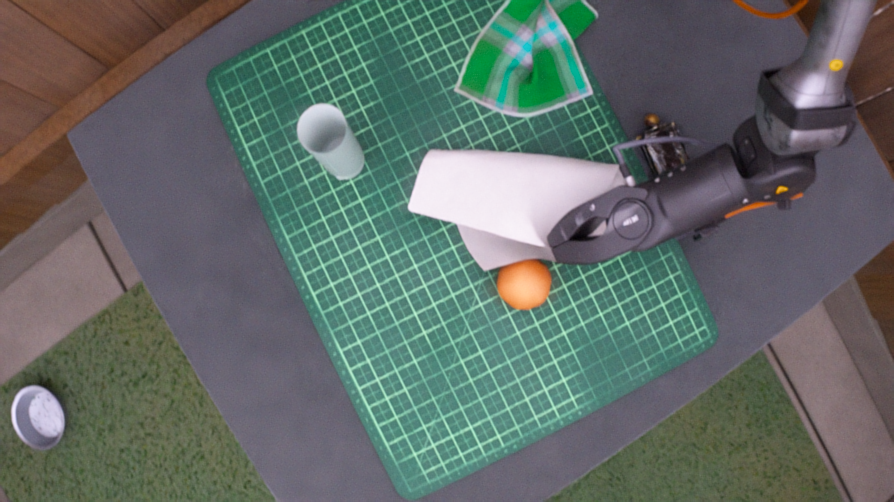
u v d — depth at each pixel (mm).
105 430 1425
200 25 996
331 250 795
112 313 1440
